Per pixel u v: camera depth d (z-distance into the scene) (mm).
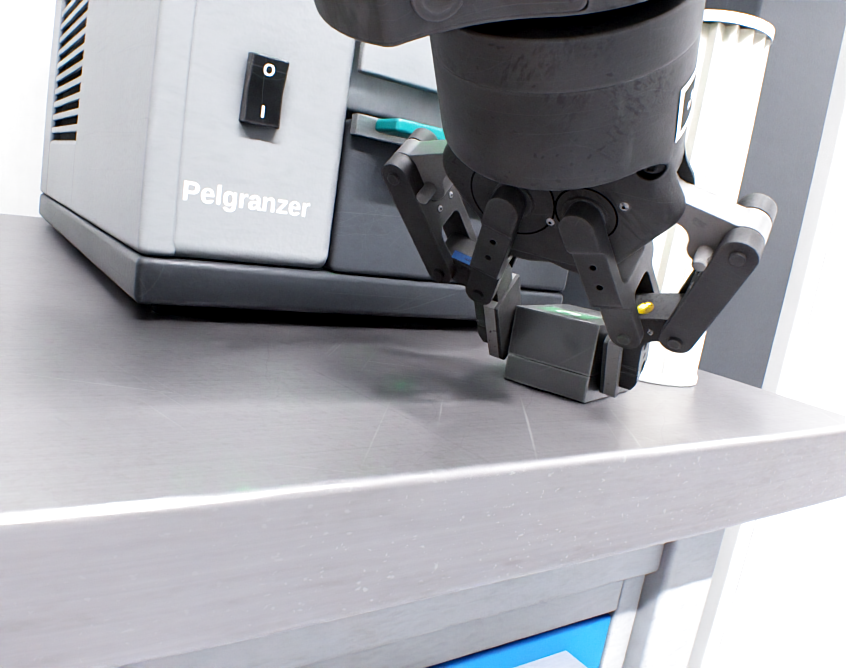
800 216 718
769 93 639
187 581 153
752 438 277
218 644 162
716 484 268
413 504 184
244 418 206
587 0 150
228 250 324
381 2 148
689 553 348
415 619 259
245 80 306
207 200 313
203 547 153
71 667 143
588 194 219
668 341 246
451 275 285
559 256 246
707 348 681
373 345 340
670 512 254
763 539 851
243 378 247
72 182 476
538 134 180
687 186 215
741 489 280
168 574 150
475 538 201
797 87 662
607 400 302
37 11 724
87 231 415
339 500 171
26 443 164
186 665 210
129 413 195
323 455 186
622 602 343
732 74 330
